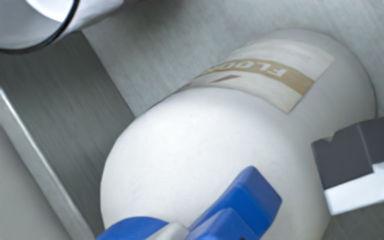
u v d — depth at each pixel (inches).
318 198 10.05
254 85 10.91
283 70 11.91
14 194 13.58
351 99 12.96
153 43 16.15
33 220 13.68
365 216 15.64
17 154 14.12
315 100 11.57
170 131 9.84
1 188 13.38
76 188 14.03
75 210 13.78
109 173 10.39
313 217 9.92
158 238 6.45
